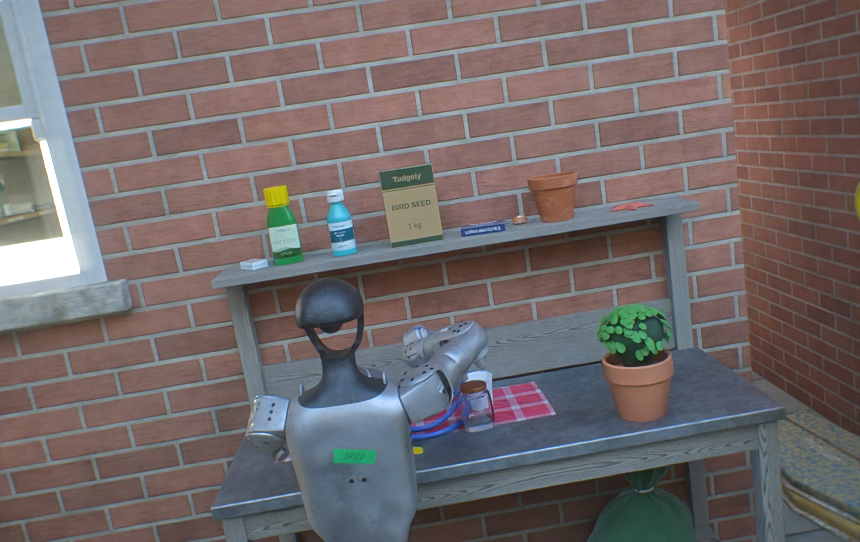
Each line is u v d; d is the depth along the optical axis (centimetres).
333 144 188.4
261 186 188.9
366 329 198.1
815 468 274.9
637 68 190.9
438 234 182.5
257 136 186.6
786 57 317.7
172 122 184.3
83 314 186.4
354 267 194.7
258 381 193.3
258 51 182.8
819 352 330.3
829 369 324.4
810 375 341.3
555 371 198.5
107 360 194.1
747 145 365.1
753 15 339.1
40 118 181.5
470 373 183.8
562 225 179.3
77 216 186.7
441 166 191.6
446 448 161.5
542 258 198.3
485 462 153.6
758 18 335.2
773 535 164.5
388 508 126.0
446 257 196.2
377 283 196.0
